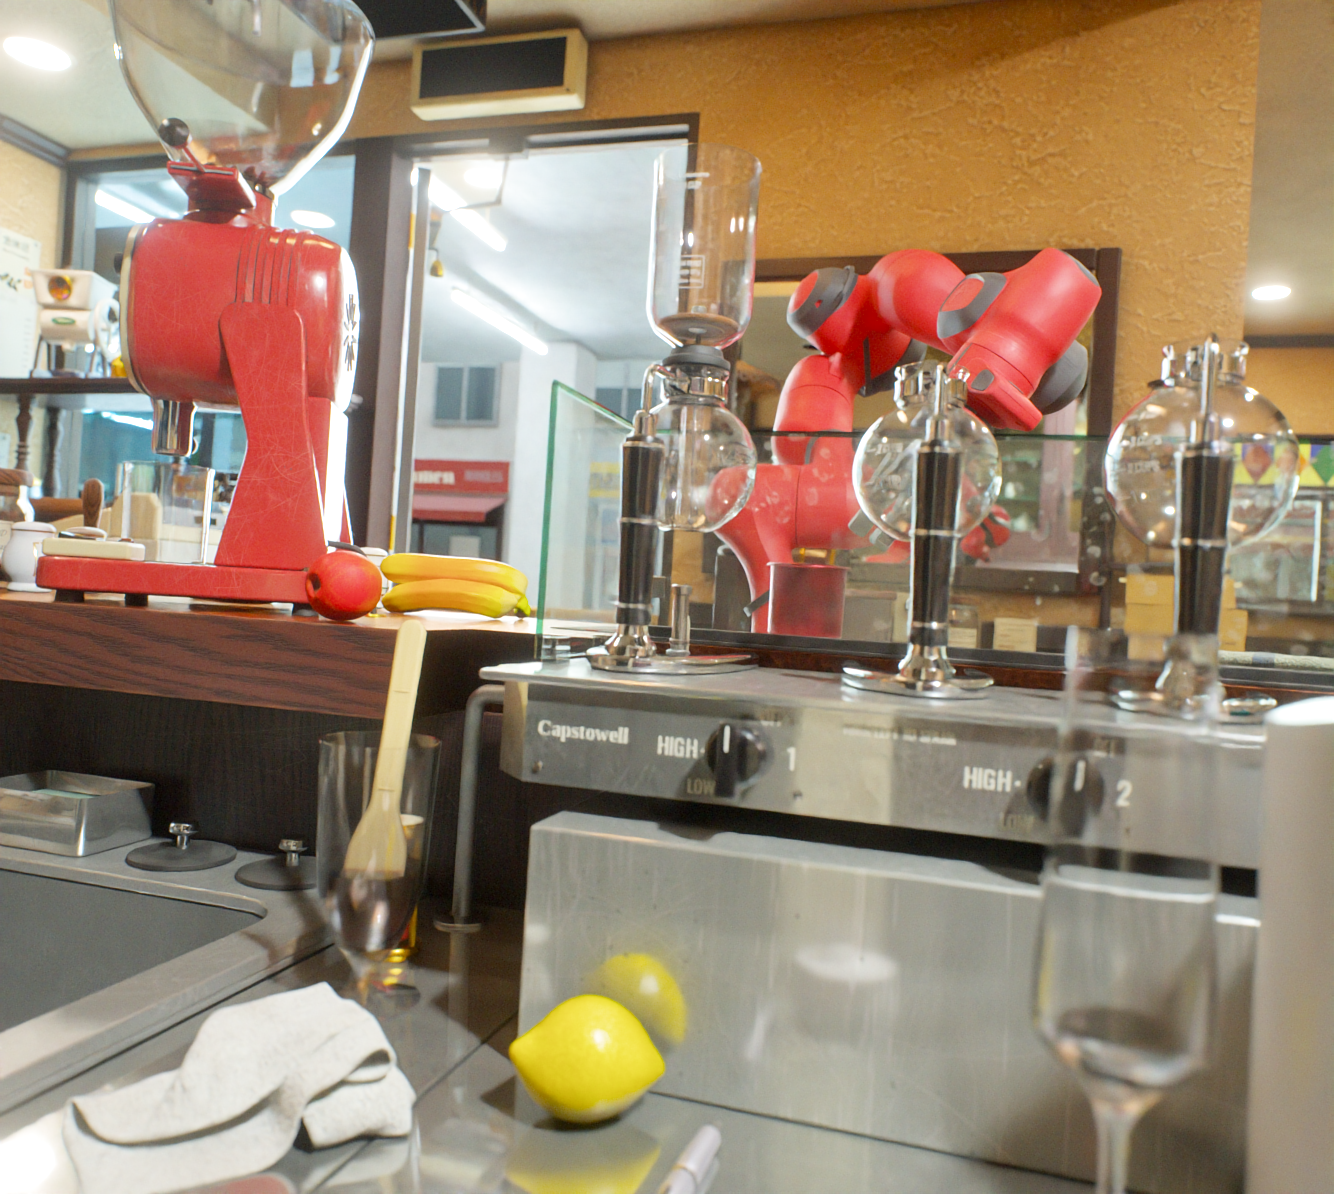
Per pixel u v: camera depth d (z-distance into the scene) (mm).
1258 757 512
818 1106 533
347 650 806
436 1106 531
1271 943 348
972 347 1065
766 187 2514
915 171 2414
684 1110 543
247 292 956
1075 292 1037
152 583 923
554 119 2676
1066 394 1154
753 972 544
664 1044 556
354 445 2819
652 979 559
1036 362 1053
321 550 963
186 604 1046
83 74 2636
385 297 2818
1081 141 2313
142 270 943
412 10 2340
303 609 951
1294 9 2578
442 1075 567
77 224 3148
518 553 7030
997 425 1096
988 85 2373
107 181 3174
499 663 884
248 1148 479
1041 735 541
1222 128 2233
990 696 659
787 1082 537
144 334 946
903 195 2421
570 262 5321
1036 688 762
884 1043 524
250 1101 490
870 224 2441
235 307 951
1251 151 2216
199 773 964
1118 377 2279
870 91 2449
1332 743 323
